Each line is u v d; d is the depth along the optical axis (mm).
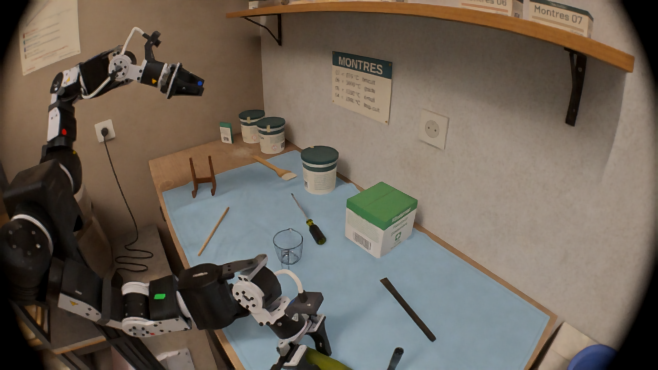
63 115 491
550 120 474
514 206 597
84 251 789
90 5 791
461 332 538
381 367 486
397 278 688
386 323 577
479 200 677
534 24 293
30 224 280
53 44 749
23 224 265
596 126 389
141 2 932
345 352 520
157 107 1178
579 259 467
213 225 855
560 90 436
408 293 646
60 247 357
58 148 487
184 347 853
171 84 528
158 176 1100
